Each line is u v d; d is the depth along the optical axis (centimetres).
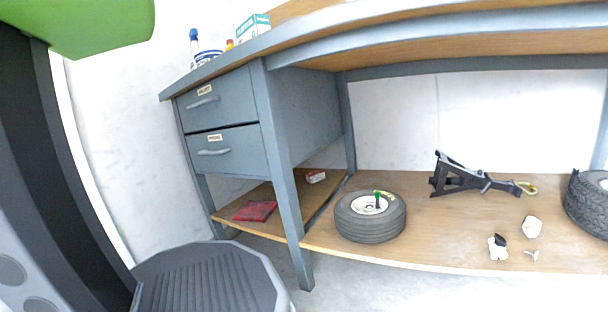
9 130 16.0
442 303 49.3
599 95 39.0
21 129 18.3
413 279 62.6
